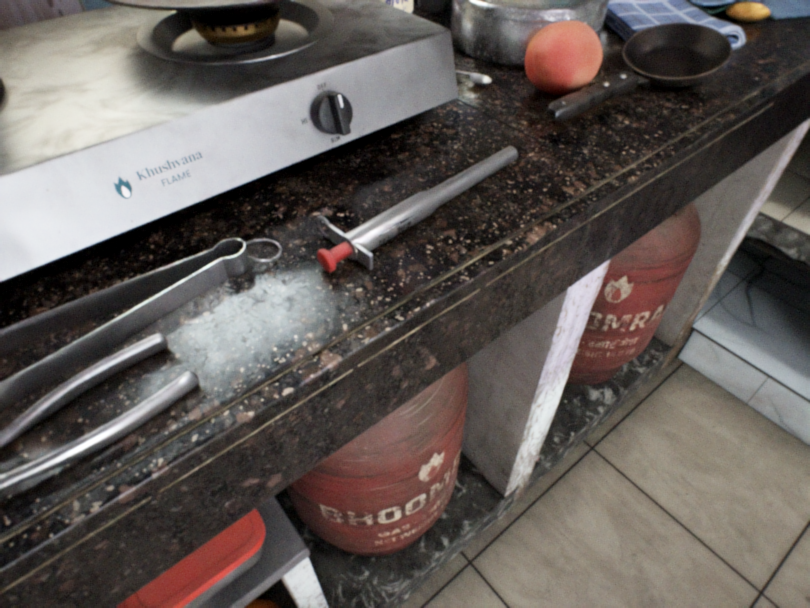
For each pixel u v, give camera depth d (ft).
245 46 1.707
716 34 2.104
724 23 2.324
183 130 1.332
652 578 3.448
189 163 1.368
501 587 3.417
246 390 1.116
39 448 1.023
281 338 1.211
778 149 3.006
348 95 1.574
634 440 4.135
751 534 3.635
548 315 2.216
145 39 1.663
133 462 1.014
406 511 2.578
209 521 1.211
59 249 1.256
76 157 1.214
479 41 2.230
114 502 0.971
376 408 1.424
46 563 0.943
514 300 1.603
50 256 1.250
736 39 2.332
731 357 4.269
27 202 1.187
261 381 1.131
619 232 1.848
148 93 1.409
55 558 0.950
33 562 0.924
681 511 3.748
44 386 1.122
